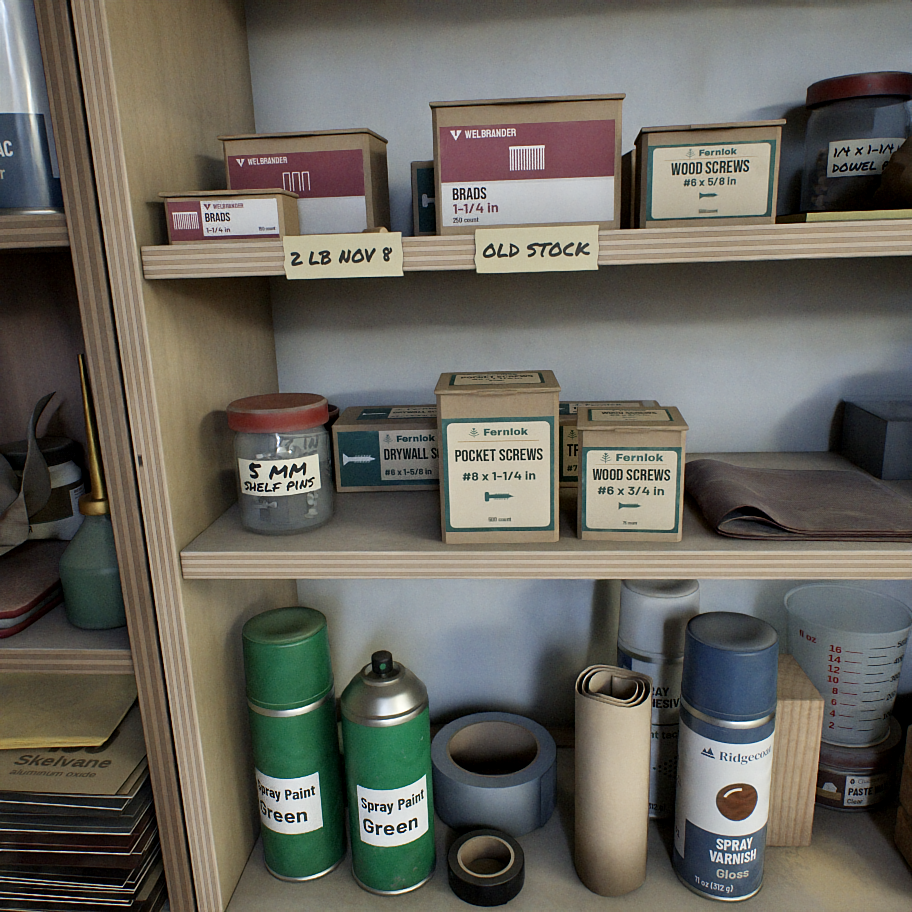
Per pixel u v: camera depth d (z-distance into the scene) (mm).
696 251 440
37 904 563
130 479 497
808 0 614
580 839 588
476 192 471
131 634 525
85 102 441
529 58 640
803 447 703
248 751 636
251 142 526
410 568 502
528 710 791
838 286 666
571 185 467
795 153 642
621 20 627
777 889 585
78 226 459
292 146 523
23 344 734
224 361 594
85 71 437
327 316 706
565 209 470
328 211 531
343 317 705
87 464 760
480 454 494
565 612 761
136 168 461
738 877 568
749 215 450
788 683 613
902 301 665
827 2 613
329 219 532
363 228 531
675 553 486
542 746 682
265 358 689
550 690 783
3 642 549
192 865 570
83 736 583
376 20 641
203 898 577
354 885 601
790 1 615
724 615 574
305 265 457
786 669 633
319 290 700
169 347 502
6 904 564
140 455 492
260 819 615
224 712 586
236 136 523
